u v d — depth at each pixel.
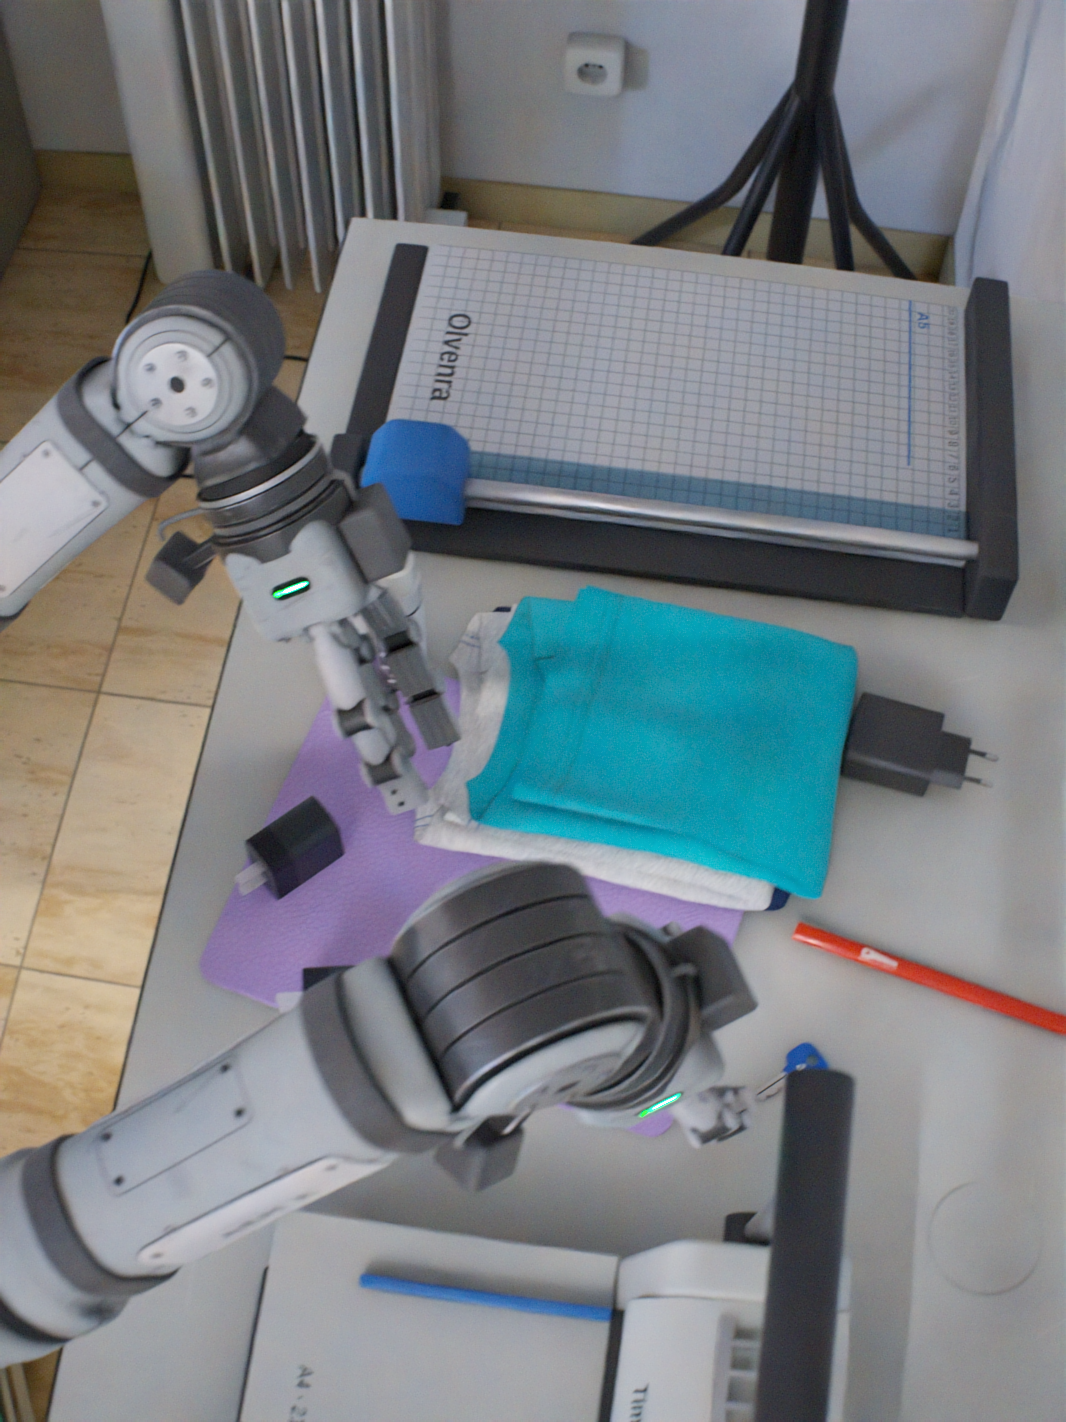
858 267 2.441
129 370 0.741
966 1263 0.857
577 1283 0.805
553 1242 0.862
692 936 0.630
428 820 0.969
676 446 1.095
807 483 1.083
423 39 2.070
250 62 2.015
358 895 0.953
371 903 0.951
